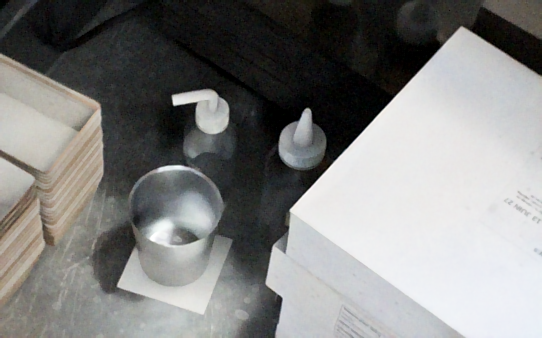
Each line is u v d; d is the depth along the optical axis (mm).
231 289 1189
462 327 869
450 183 927
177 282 1175
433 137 946
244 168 1261
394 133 946
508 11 975
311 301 967
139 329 1161
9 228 1073
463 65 979
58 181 1117
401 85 1116
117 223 1219
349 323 950
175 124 1284
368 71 1133
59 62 1317
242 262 1205
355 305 936
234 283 1192
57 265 1191
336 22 1116
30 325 1156
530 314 877
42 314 1163
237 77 1282
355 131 1216
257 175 1258
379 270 889
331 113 1222
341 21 1110
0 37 1198
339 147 1281
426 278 887
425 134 947
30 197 1087
